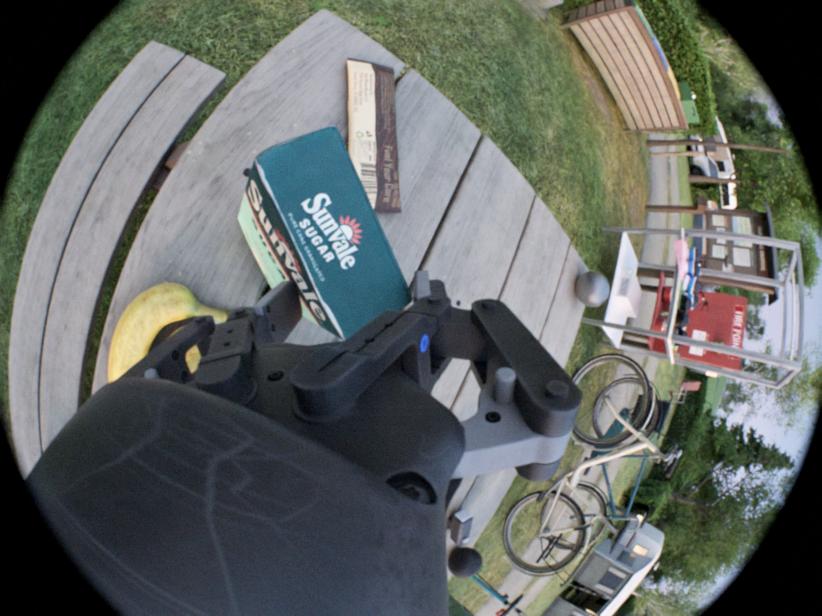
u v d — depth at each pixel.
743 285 1.716
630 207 2.649
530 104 1.533
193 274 0.228
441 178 0.358
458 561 0.458
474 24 1.222
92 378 0.602
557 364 0.068
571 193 1.853
